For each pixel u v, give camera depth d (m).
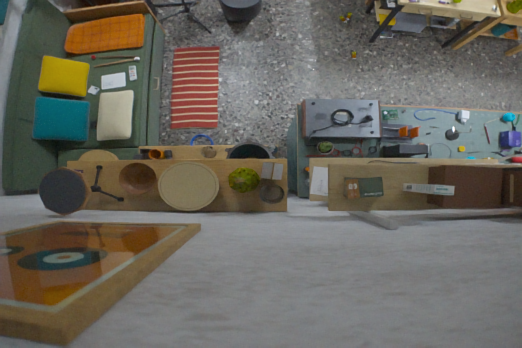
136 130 2.056
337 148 1.574
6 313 0.182
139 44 2.021
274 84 2.474
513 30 2.271
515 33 2.269
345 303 0.271
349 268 0.382
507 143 1.516
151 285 0.317
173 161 1.032
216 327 0.225
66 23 1.990
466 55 2.474
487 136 1.568
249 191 1.021
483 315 0.219
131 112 1.974
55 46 1.917
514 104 2.474
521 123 1.574
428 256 0.423
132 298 0.277
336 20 2.474
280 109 2.474
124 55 2.055
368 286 0.314
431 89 2.474
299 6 2.474
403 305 0.258
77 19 2.045
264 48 2.474
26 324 0.174
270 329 0.222
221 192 1.032
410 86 2.474
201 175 0.976
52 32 1.848
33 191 1.962
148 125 2.219
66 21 1.985
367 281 0.330
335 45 2.474
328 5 2.474
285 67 2.474
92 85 2.055
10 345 0.165
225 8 2.112
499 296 0.254
